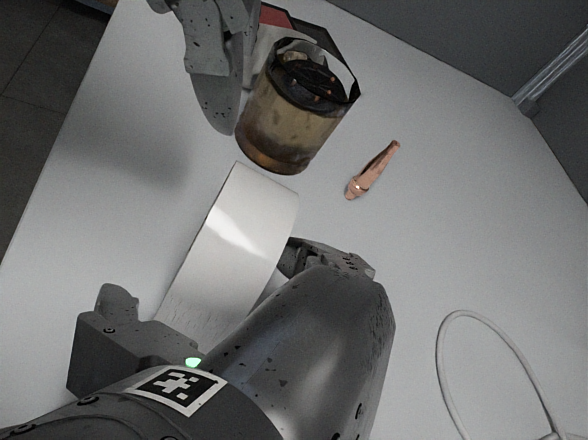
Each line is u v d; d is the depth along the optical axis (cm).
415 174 49.4
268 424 8.0
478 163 60.1
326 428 9.5
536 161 72.5
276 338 10.7
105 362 12.8
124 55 37.4
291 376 9.7
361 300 12.6
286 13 56.6
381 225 40.3
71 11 165.5
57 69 143.4
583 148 74.9
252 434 7.5
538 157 74.3
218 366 9.9
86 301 23.3
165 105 36.0
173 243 28.2
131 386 7.8
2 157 114.4
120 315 14.5
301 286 13.0
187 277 20.3
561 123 80.0
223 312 21.4
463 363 34.3
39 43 146.7
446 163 55.1
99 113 32.0
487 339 37.6
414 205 45.2
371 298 13.0
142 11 43.0
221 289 20.6
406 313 34.7
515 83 86.4
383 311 13.4
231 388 8.3
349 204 39.9
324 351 10.4
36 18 153.6
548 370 39.1
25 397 19.4
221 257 20.1
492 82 85.9
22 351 20.4
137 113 33.9
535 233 55.3
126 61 37.1
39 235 24.2
